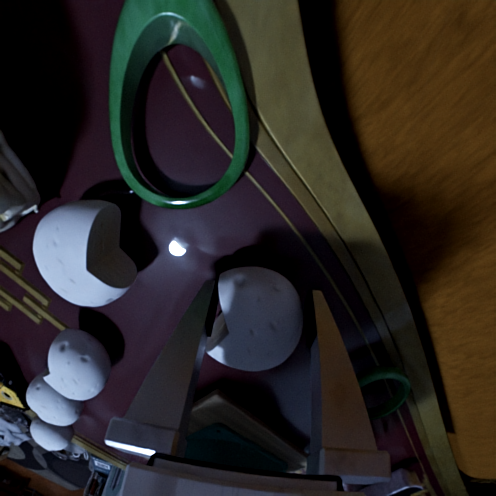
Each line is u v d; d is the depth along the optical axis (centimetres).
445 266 24.8
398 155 19.1
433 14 15.4
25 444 214.8
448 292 26.8
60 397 22.0
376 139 18.8
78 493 325.6
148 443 8.8
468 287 26.0
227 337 13.1
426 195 20.7
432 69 16.5
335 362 10.1
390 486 30.0
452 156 18.9
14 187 10.0
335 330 11.0
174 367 10.7
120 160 9.6
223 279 12.5
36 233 10.4
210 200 10.9
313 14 16.7
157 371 10.6
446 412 46.0
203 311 12.2
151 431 9.0
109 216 11.3
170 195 11.7
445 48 16.0
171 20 7.2
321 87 18.5
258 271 12.4
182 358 10.9
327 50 17.1
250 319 12.2
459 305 27.7
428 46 16.0
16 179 10.3
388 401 20.5
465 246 23.1
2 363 23.1
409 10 15.4
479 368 34.4
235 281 12.2
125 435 9.0
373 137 18.8
